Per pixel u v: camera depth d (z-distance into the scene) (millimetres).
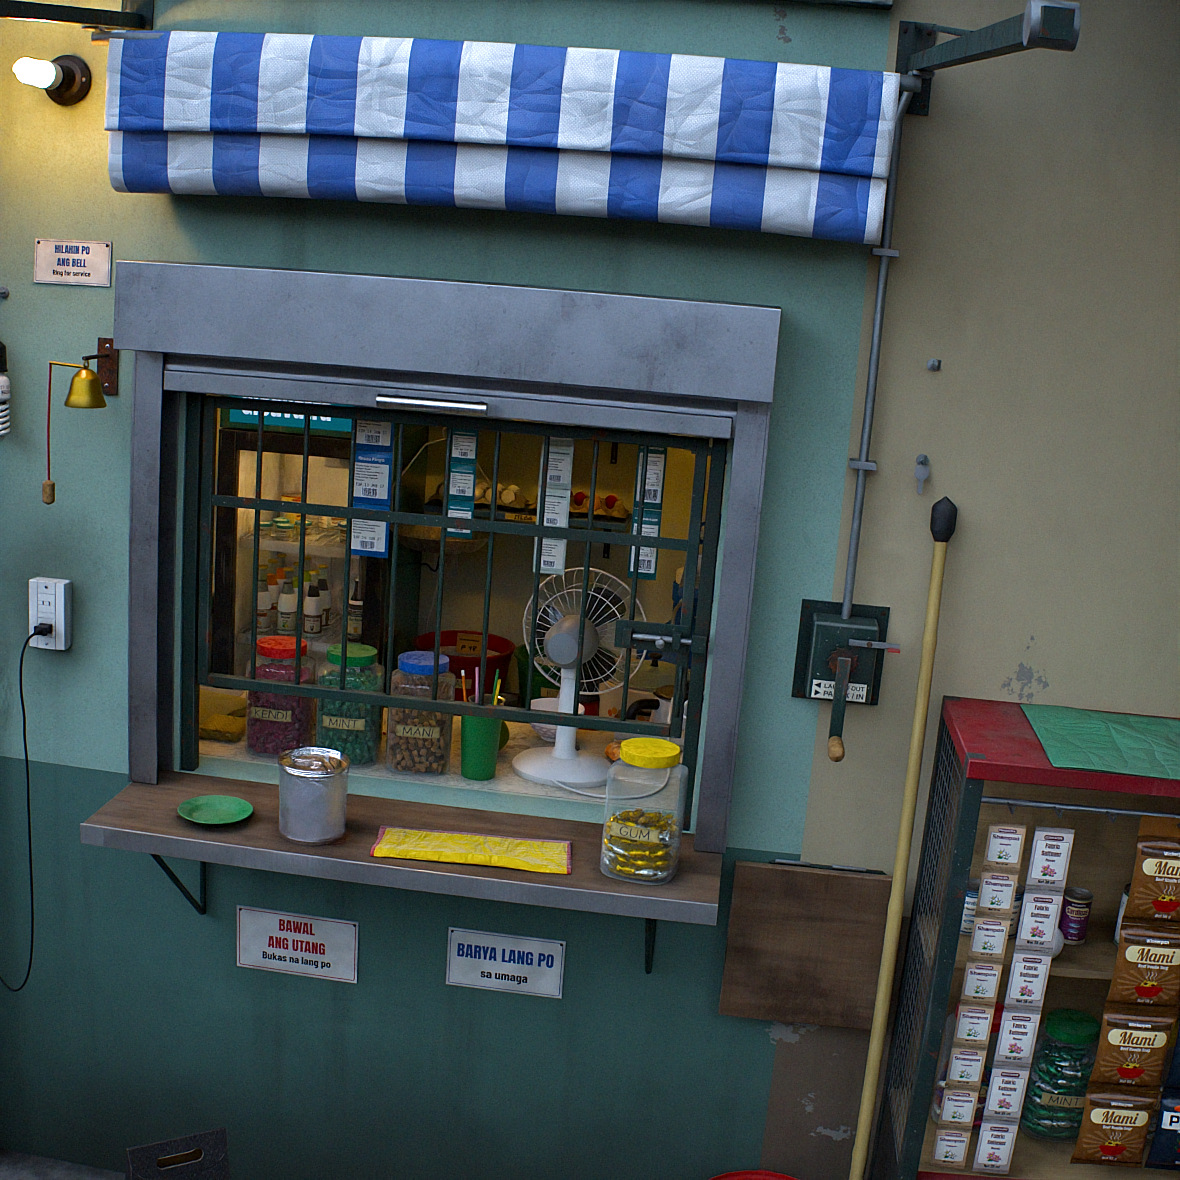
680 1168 2797
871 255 2419
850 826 2621
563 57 2215
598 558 4720
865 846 2626
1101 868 2584
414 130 2249
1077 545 2482
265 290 2354
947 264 2410
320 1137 2862
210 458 2605
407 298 2335
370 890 2737
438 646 2641
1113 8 2297
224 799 2569
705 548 2548
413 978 2766
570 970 2731
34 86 2492
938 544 2467
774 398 2482
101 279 2548
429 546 4114
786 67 2192
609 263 2463
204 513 2627
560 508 2706
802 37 2358
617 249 2457
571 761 2870
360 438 2716
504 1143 2822
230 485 4216
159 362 2482
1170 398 2417
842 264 2427
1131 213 2362
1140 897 2271
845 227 2235
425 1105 2822
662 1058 2750
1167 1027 2315
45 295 2567
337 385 2454
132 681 2605
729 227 2280
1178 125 2325
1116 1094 2359
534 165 2264
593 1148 2806
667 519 4673
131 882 2785
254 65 2254
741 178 2239
